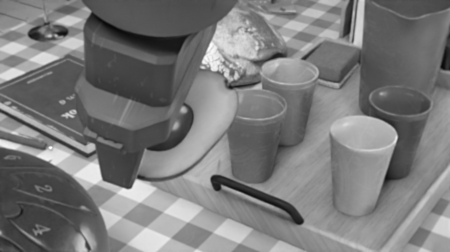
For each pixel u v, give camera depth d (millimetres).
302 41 1338
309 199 937
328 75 1173
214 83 509
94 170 992
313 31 1375
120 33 389
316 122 1093
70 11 1433
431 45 1022
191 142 492
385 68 1047
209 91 507
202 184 913
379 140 910
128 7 356
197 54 441
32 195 696
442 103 1147
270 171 965
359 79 1208
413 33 1005
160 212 920
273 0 1463
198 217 913
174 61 386
